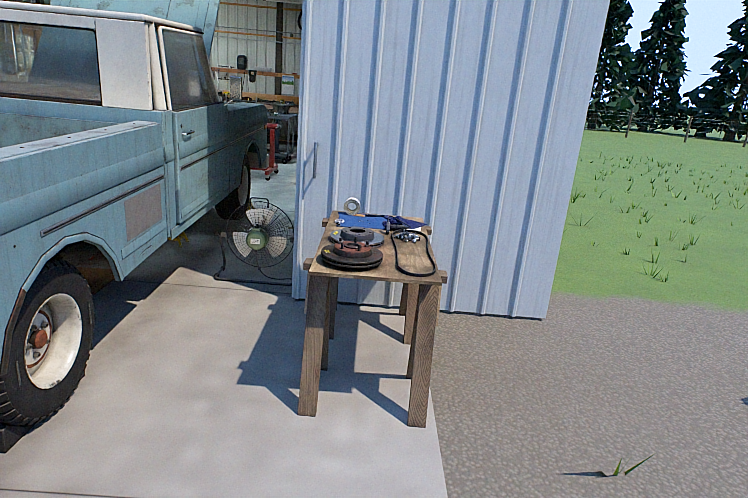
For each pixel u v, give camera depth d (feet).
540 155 11.614
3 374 6.210
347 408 8.774
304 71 11.134
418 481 7.293
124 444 7.518
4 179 5.979
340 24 10.904
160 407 8.391
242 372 9.558
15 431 7.329
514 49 11.009
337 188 11.933
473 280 12.583
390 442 8.034
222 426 8.067
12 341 6.784
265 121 19.485
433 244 12.322
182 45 15.204
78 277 8.211
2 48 33.362
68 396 8.251
